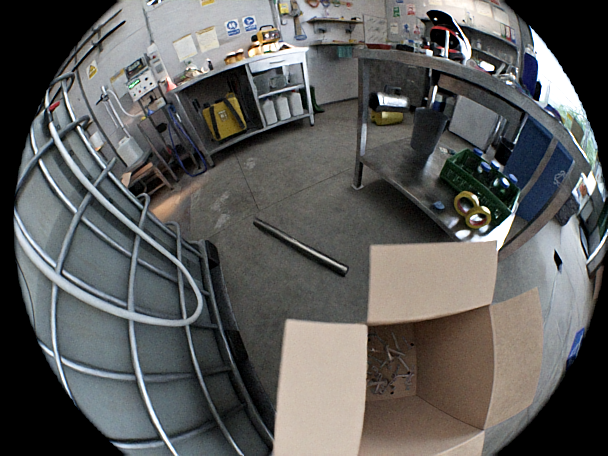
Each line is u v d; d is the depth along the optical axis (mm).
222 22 848
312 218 985
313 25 1242
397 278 259
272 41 1113
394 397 412
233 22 902
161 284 396
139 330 230
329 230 921
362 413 171
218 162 1602
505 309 192
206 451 105
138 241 336
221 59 1200
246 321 685
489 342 187
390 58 370
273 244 915
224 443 165
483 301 224
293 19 1111
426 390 346
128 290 242
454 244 245
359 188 1075
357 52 452
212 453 110
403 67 1451
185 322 337
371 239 853
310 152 1422
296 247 839
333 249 851
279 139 1676
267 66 1087
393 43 1596
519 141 602
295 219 997
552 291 337
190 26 706
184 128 1495
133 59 591
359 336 250
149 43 577
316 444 122
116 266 250
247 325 674
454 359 282
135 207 400
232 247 938
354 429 149
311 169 1267
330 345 227
